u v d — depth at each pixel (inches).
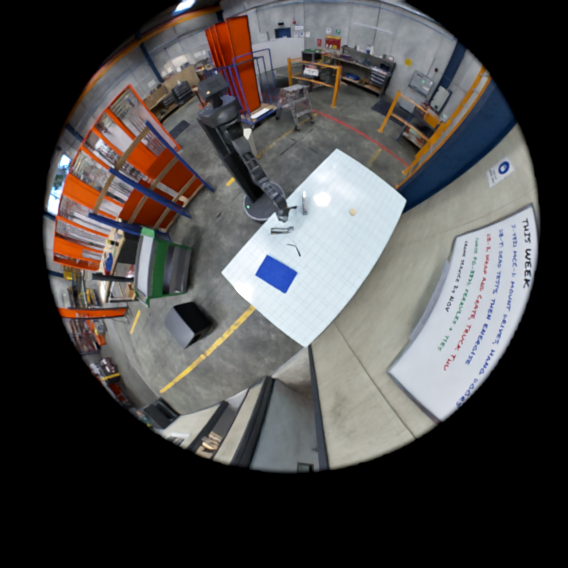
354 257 39.48
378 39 48.96
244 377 48.30
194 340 43.85
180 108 137.91
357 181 46.66
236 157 39.73
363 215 42.99
